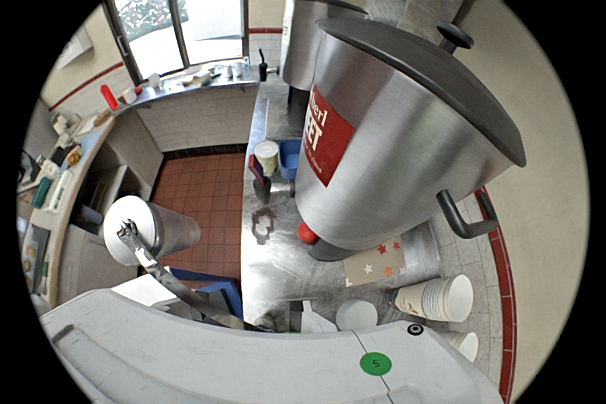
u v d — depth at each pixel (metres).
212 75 0.775
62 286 0.259
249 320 0.388
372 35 0.064
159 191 1.403
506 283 0.197
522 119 0.145
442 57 0.057
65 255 0.326
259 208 0.528
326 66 0.108
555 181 0.094
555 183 0.095
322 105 0.136
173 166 1.546
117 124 0.725
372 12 0.308
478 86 0.052
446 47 0.081
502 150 0.052
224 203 1.460
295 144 0.588
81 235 0.466
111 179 0.843
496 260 0.238
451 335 0.220
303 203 0.289
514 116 0.163
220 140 1.501
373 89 0.085
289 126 0.657
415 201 0.133
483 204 0.110
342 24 0.074
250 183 0.560
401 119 0.085
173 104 1.001
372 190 0.148
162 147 1.380
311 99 0.158
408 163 0.105
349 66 0.088
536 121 0.112
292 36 0.336
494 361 0.149
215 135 1.429
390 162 0.115
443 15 0.173
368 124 0.105
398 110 0.083
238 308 0.999
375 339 0.057
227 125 1.353
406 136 0.091
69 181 0.408
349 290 0.457
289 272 0.460
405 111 0.080
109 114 0.641
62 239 0.316
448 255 0.410
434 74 0.053
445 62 0.053
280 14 0.590
